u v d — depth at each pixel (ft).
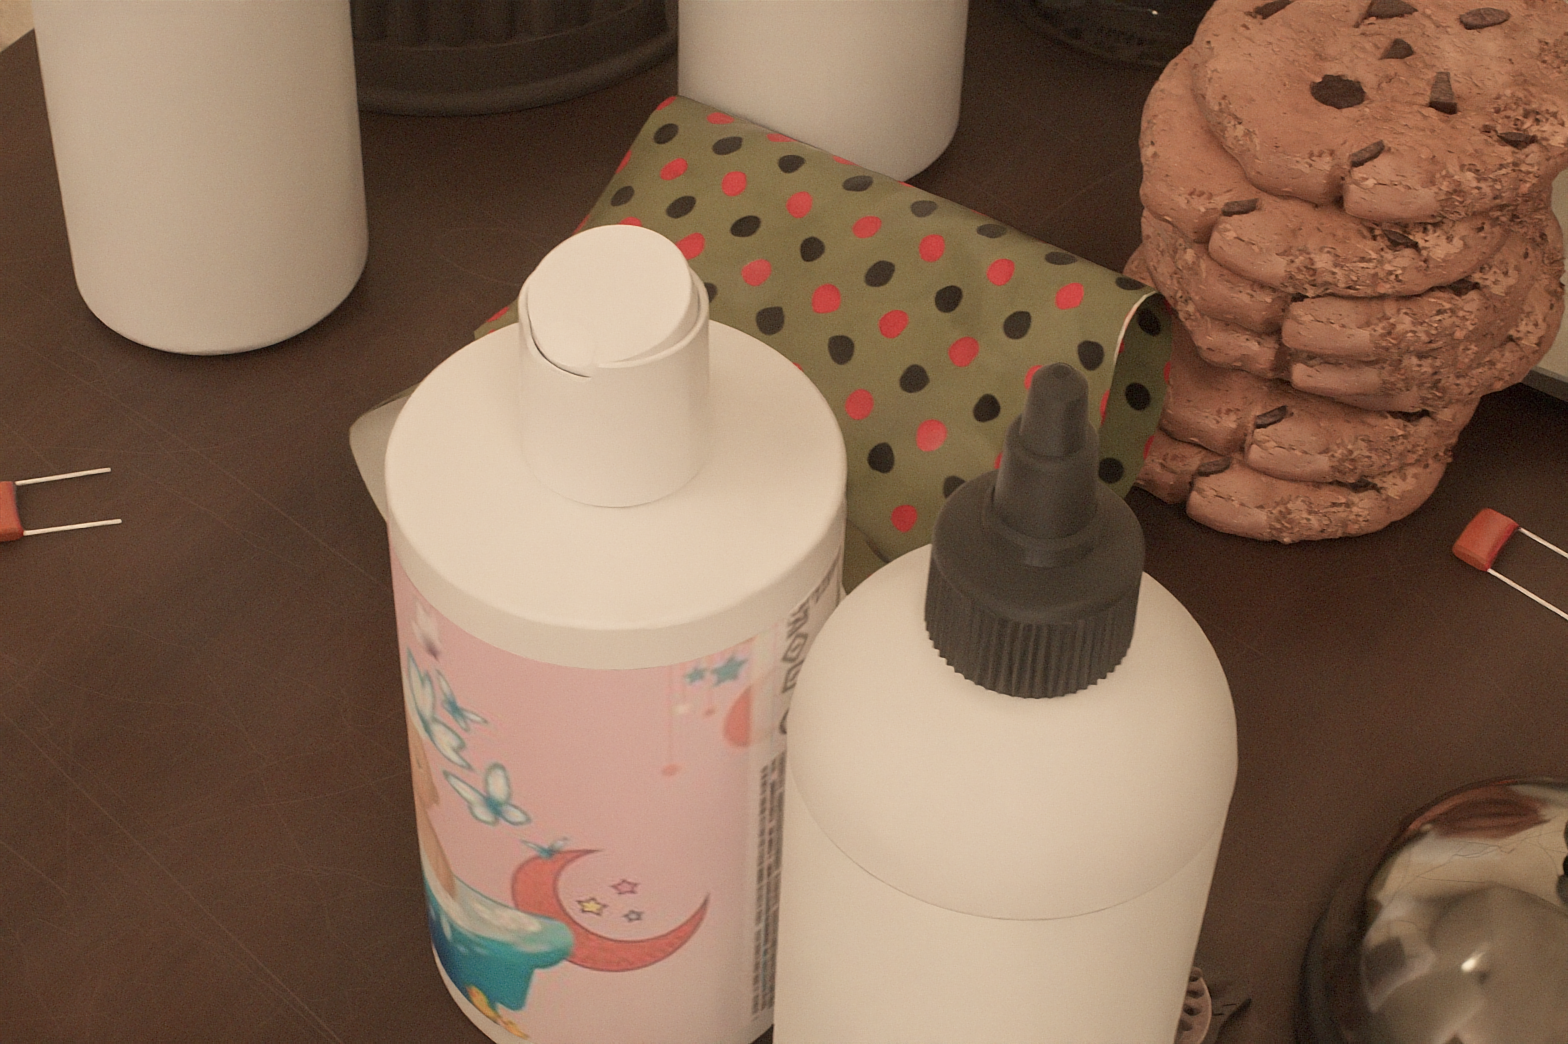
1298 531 1.995
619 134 2.283
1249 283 1.864
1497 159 1.786
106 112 1.933
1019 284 1.951
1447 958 1.608
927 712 1.252
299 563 1.964
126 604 1.933
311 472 2.022
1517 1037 1.581
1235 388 1.987
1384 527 2.022
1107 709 1.251
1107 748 1.246
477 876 1.583
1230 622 1.957
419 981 1.738
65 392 2.068
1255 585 1.980
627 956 1.593
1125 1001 1.338
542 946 1.597
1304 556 2.000
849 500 1.986
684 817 1.515
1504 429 2.094
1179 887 1.298
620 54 2.326
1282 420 1.971
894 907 1.283
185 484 2.010
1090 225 2.228
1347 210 1.804
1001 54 2.371
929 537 1.959
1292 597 1.974
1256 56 1.850
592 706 1.442
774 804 1.554
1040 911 1.261
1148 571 1.986
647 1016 1.637
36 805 1.816
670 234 2.087
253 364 2.093
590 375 1.385
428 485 1.456
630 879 1.543
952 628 1.237
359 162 2.091
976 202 2.242
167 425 2.049
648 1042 1.656
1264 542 2.008
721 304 2.045
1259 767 1.873
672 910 1.570
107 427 2.046
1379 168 1.785
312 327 2.122
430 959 1.749
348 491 2.011
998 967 1.290
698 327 1.393
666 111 2.169
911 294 1.990
